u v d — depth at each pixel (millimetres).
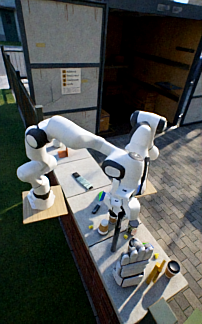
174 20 3992
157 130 1080
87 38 2476
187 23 3752
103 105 5365
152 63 4818
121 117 4768
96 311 1518
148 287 976
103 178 1641
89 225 1250
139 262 870
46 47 2316
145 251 837
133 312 886
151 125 1076
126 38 5509
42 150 1027
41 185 1188
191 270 1845
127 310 890
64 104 2860
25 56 2256
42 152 1036
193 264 1894
